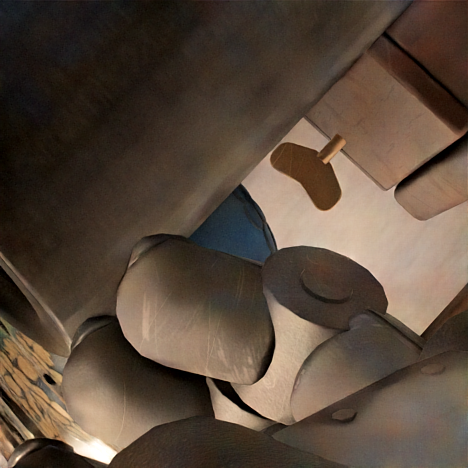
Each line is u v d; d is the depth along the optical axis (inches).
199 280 6.23
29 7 7.53
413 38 15.88
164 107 7.82
